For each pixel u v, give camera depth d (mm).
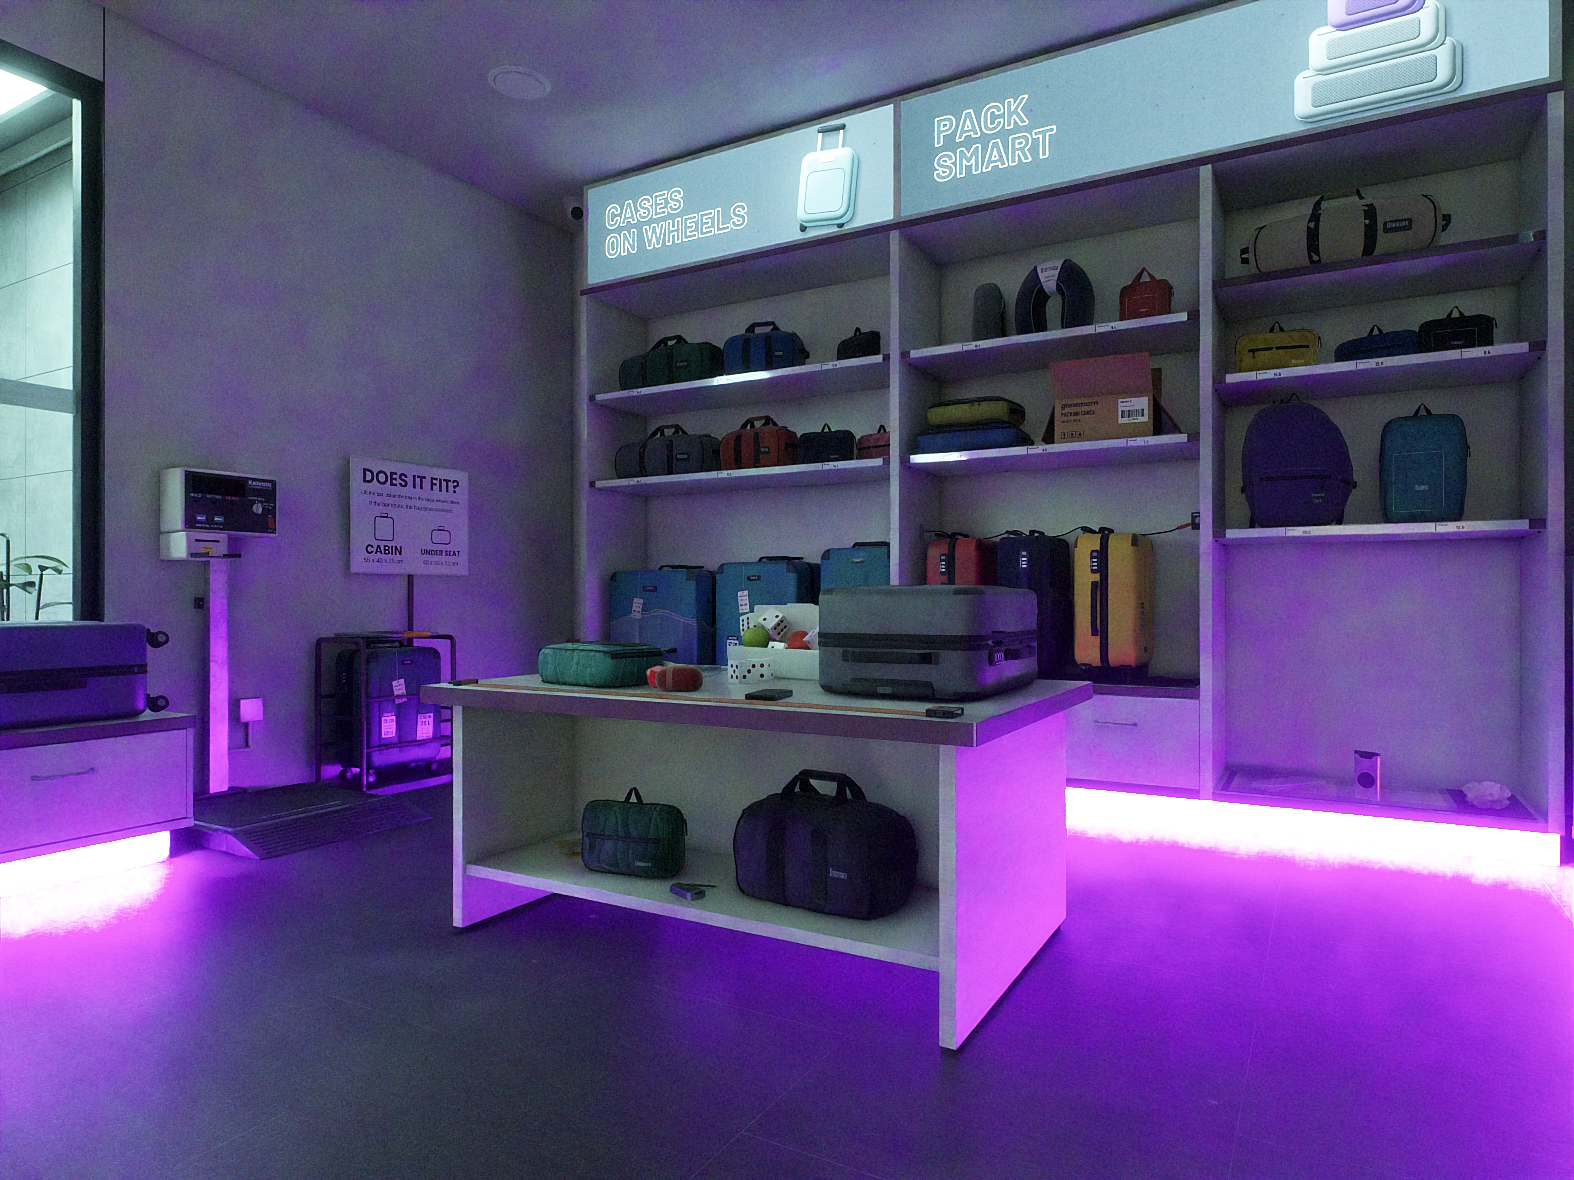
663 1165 1252
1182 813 3146
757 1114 1376
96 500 3111
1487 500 3041
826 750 2073
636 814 2034
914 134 3567
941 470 3778
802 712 1631
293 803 3183
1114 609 3247
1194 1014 1706
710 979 1864
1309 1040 1606
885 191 3626
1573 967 1923
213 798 3302
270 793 3346
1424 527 2771
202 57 3360
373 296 3960
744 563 4040
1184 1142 1305
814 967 1924
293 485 3654
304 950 2018
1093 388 3271
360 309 3907
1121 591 3235
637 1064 1524
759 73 3482
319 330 3749
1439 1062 1530
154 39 3223
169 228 3264
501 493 4572
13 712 2391
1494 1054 1556
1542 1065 1520
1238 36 3018
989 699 1817
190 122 3325
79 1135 1322
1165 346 3412
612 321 4509
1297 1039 1610
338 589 3819
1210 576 3040
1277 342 3050
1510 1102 1408
